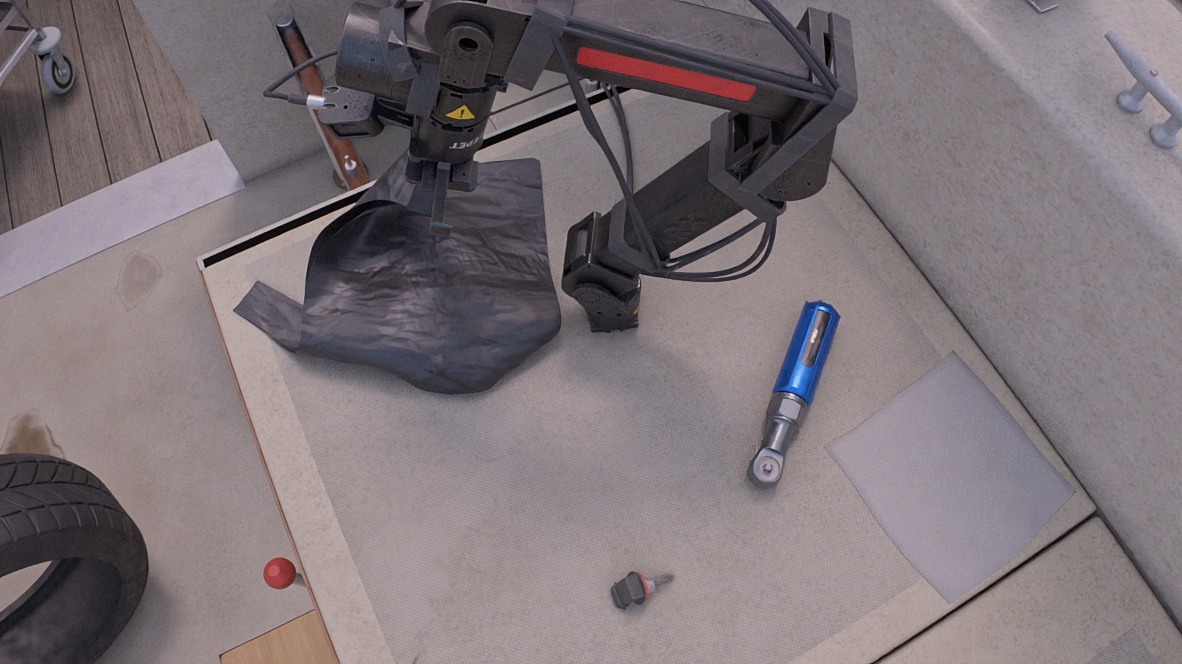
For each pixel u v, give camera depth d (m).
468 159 0.672
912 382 0.864
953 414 0.847
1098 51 0.685
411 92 0.558
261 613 1.566
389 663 0.739
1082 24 0.700
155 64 2.227
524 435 0.839
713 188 0.638
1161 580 0.751
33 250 1.945
